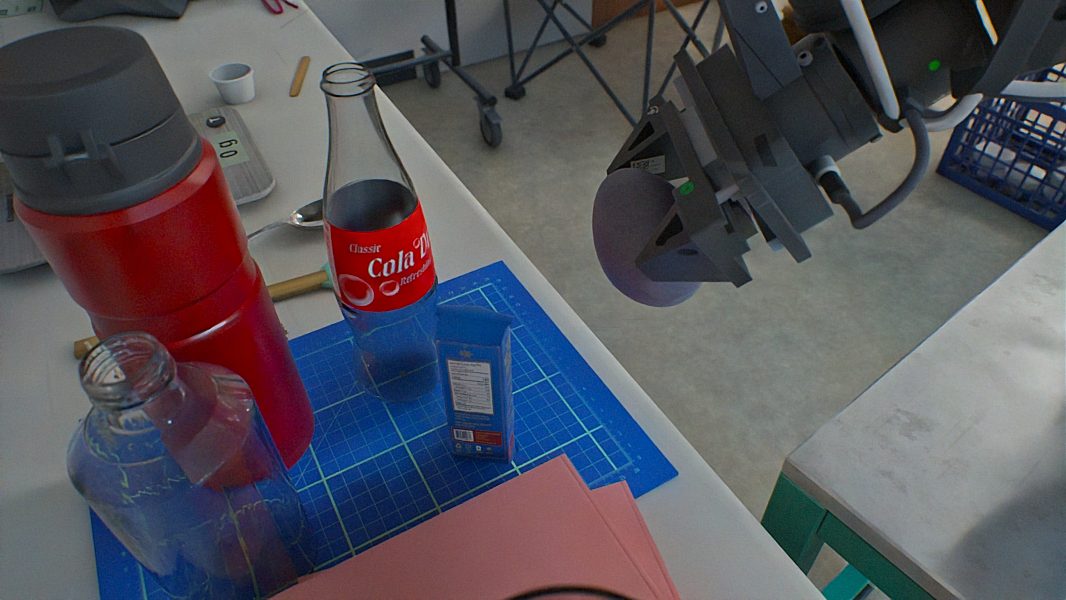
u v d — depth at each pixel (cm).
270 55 83.2
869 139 32.3
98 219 27.5
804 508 42.7
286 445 40.3
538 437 43.2
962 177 186.2
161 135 27.9
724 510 39.8
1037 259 54.2
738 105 32.3
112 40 27.5
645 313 155.4
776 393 138.8
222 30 88.5
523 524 35.1
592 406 44.8
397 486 40.9
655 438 43.4
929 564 37.0
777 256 168.4
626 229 35.9
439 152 204.3
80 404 46.2
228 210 31.9
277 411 38.6
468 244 57.3
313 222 59.3
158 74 27.8
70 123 25.4
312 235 58.5
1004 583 36.3
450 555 34.0
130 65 26.3
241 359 34.9
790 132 31.6
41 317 52.1
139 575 37.4
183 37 87.2
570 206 184.4
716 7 276.0
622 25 265.6
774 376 141.9
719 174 31.6
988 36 29.4
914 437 42.7
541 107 222.1
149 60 27.3
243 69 75.4
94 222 27.5
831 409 135.8
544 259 169.2
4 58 26.5
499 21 240.8
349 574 33.4
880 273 163.4
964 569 36.8
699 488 40.9
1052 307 50.4
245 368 35.4
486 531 34.8
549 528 34.9
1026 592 35.9
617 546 34.2
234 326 33.7
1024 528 38.4
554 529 34.8
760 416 134.9
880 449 42.2
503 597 32.5
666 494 40.6
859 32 25.3
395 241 36.8
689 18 269.0
